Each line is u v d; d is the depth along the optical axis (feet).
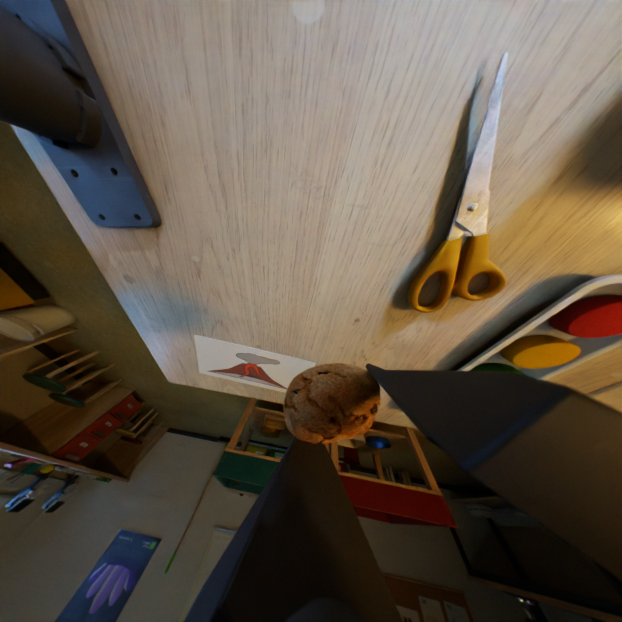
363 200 0.440
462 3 0.267
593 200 0.381
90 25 0.330
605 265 0.453
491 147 0.340
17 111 0.320
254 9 0.295
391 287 0.576
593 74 0.289
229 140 0.404
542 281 0.499
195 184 0.470
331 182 0.426
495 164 0.368
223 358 0.987
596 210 0.391
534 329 0.589
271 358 0.921
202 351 0.973
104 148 0.423
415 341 0.709
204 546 6.003
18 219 2.636
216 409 6.543
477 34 0.281
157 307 0.802
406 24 0.284
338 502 0.218
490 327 0.618
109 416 5.722
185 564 5.643
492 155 0.349
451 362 0.755
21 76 0.294
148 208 0.501
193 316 0.805
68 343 4.912
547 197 0.389
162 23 0.317
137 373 5.521
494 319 0.596
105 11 0.318
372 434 4.575
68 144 0.428
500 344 0.601
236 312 0.750
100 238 0.616
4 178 2.281
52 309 3.702
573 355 0.569
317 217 0.478
